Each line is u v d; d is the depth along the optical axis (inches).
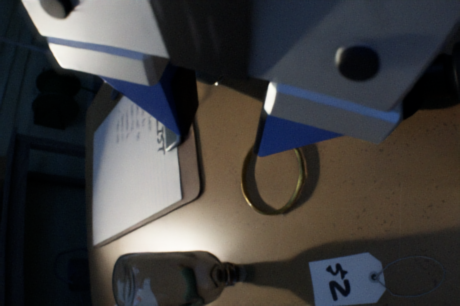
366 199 7.06
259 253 9.20
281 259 8.56
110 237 17.42
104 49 2.51
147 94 3.31
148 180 14.82
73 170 85.13
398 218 6.40
